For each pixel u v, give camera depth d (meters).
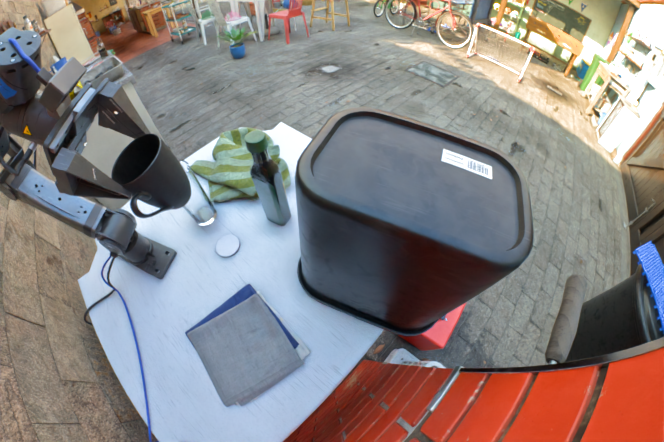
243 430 0.308
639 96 1.366
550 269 1.208
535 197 1.536
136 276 0.459
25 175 0.249
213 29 4.109
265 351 0.379
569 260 1.230
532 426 0.089
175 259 0.487
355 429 0.354
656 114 1.071
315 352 0.390
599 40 2.964
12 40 0.072
